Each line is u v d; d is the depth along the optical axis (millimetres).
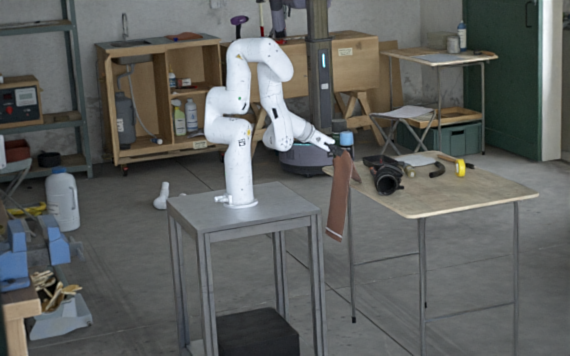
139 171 7157
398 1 8090
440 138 6934
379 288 4728
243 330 3713
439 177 3942
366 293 4676
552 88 6747
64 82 7249
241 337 3653
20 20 7045
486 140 7381
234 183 3562
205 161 7345
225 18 7589
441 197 3673
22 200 6567
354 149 7466
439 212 3517
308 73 6665
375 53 7393
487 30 7194
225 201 3625
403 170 4074
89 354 4178
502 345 4054
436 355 3997
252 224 3424
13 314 2323
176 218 3627
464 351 4019
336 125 4082
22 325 2385
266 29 7728
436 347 4068
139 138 7360
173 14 7436
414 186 3835
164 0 7389
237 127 3509
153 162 7399
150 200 6407
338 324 4344
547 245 5189
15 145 7125
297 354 3678
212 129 3554
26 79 6882
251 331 3700
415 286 4729
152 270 5133
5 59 7064
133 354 4155
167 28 7442
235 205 3572
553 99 6769
